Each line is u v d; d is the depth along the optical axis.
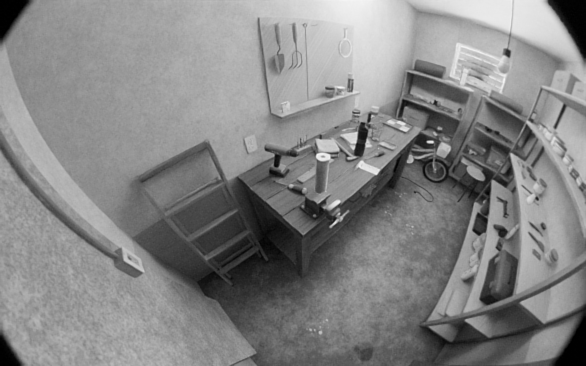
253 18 0.635
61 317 0.123
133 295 0.437
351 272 1.488
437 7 0.964
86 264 0.305
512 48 0.701
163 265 1.043
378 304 1.240
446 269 1.325
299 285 1.448
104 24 0.274
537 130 0.633
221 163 1.039
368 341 1.025
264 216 1.448
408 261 1.475
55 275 0.173
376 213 1.927
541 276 0.307
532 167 0.902
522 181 0.799
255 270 1.571
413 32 1.554
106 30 0.296
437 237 1.598
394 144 1.297
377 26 1.140
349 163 1.182
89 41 0.275
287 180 1.102
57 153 0.385
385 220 1.848
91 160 0.524
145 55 0.471
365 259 1.561
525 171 0.879
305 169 1.164
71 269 0.236
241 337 1.077
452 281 1.147
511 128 1.275
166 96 0.636
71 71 0.288
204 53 0.625
